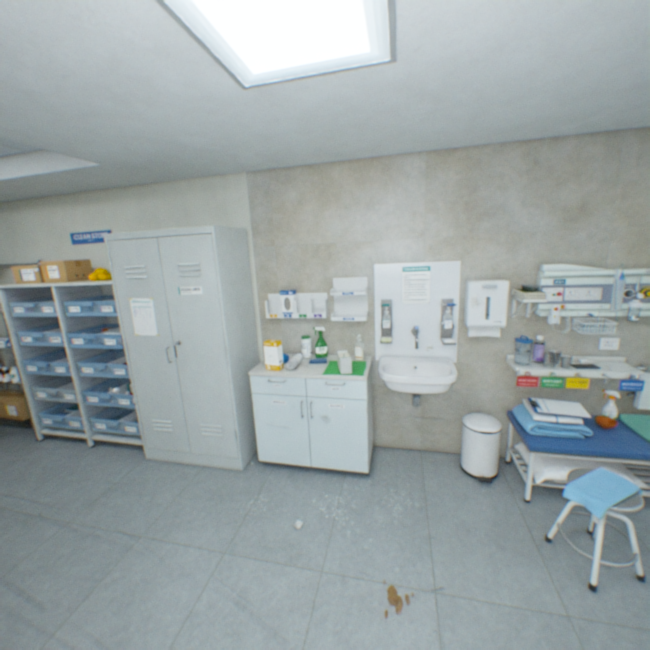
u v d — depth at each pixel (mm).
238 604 1591
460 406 2576
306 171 2445
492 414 2532
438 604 1546
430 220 2324
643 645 1339
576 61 1190
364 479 2427
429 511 2100
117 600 1633
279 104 1430
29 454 2950
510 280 2291
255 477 2507
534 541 1847
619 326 2198
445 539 1892
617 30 1018
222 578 1725
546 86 1375
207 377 2467
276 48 1035
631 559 1708
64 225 3064
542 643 1369
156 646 1428
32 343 2923
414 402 2371
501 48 1092
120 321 2538
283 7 862
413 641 1403
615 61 1199
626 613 1460
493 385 2481
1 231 3260
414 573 1702
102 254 3037
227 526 2061
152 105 1376
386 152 2224
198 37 958
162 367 2545
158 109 1416
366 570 1732
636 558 1556
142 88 1235
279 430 2472
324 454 2428
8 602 1642
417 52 1095
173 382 2553
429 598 1575
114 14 855
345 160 2364
